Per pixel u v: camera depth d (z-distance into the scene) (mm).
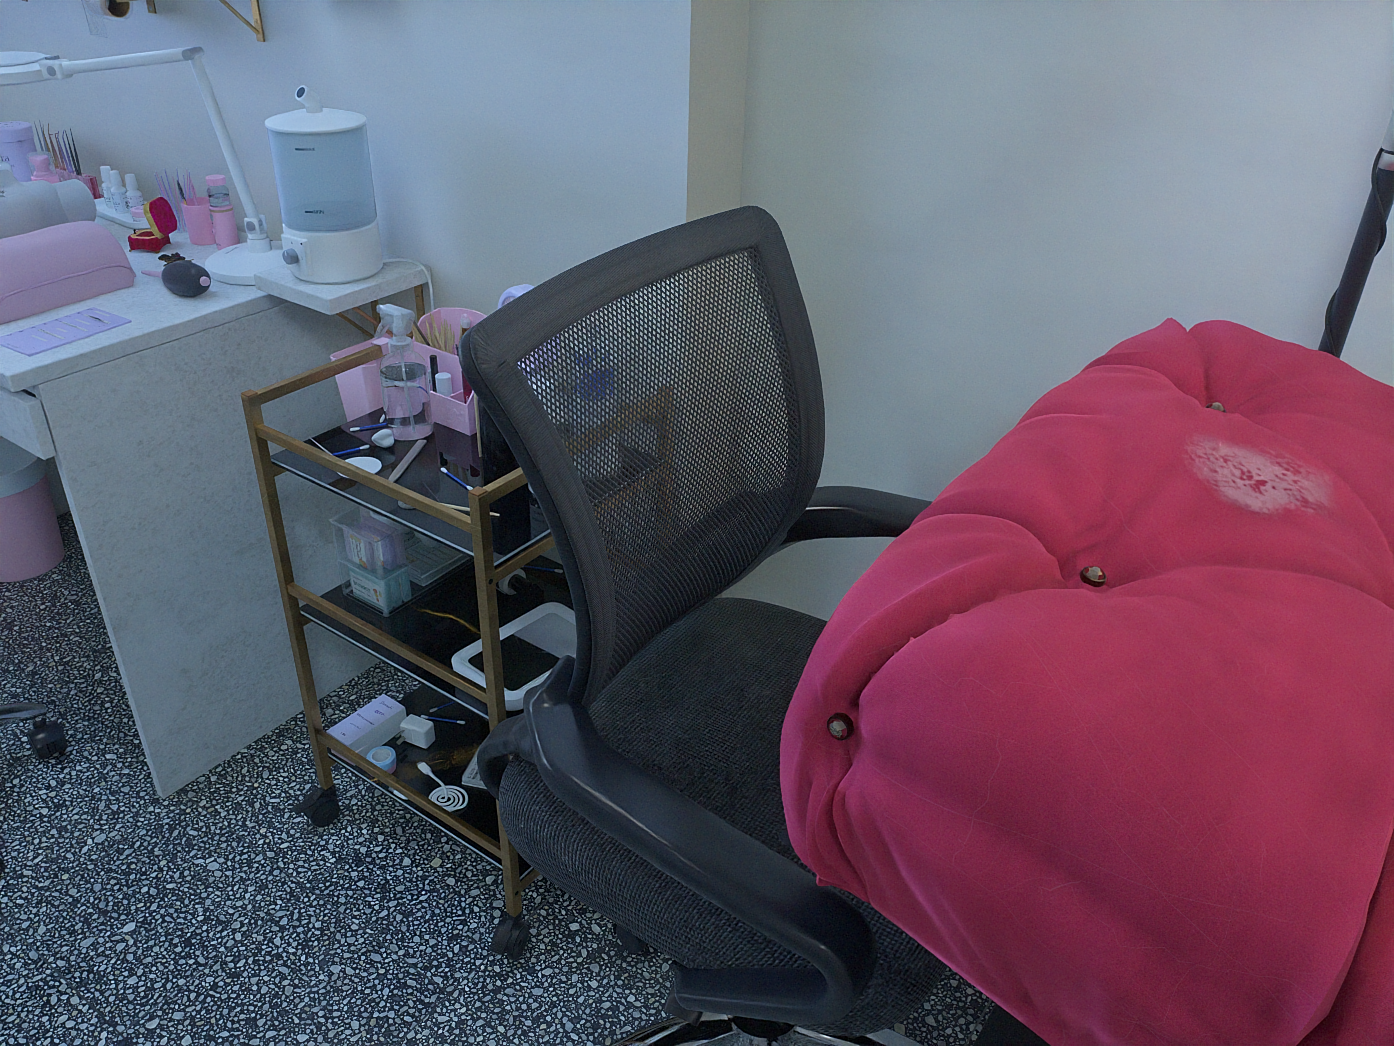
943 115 1243
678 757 1100
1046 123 1182
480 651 1481
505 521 1343
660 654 1243
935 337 1362
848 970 753
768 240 1114
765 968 888
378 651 1516
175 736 1791
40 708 1863
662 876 978
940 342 1361
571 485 859
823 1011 785
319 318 1759
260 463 1448
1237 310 1146
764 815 1037
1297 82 1033
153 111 1940
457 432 1541
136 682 1698
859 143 1317
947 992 1538
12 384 1406
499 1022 1484
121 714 1983
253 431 1425
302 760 1895
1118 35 1106
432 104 1535
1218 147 1094
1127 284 1200
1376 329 1078
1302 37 1017
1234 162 1092
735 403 1069
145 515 1619
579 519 863
